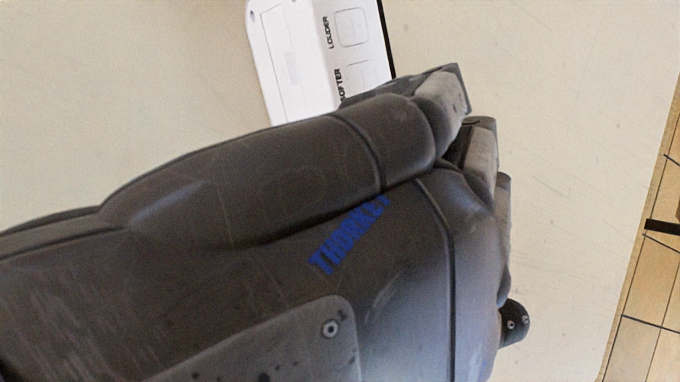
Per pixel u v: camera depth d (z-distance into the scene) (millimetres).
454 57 310
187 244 77
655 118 432
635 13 400
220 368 73
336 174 87
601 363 434
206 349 73
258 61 241
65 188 211
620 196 419
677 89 446
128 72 218
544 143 362
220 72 239
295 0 195
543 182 367
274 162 84
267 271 81
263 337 77
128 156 222
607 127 399
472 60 318
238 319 76
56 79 205
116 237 74
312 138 88
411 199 94
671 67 436
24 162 203
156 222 77
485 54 323
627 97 408
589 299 414
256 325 77
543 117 358
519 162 351
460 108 120
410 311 93
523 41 339
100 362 66
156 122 227
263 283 80
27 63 199
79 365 65
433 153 97
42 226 78
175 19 226
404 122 93
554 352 398
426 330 97
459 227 96
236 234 80
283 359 79
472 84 320
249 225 81
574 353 412
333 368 85
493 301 108
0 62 195
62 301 68
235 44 241
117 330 68
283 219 83
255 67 247
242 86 245
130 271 72
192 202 79
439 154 102
